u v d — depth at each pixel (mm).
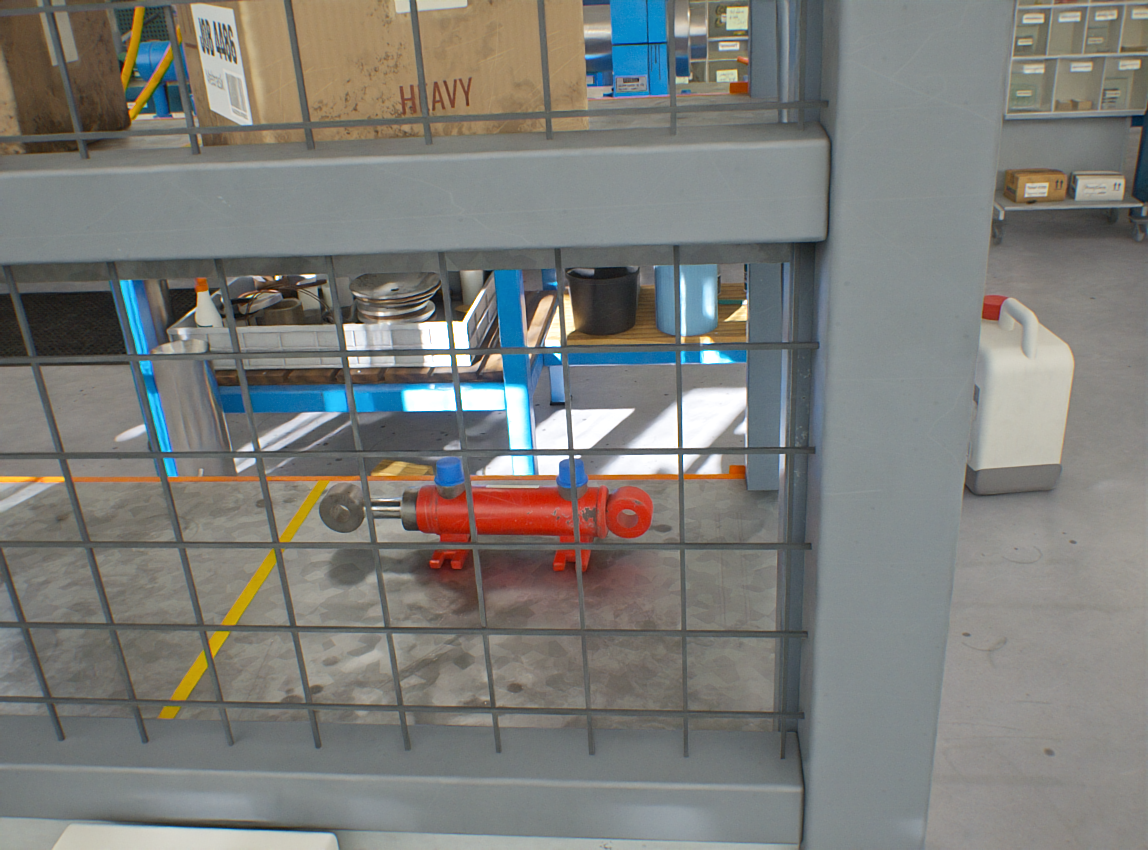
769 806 543
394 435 3348
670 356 2913
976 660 2185
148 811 587
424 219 430
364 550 928
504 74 621
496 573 883
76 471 3238
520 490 898
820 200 412
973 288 412
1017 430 2702
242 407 2770
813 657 496
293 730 598
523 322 2606
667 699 726
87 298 4877
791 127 428
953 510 453
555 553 906
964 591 2410
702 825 553
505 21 610
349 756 576
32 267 523
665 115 785
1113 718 2005
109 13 2841
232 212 436
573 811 557
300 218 434
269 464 3208
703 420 3321
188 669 786
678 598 835
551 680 752
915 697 496
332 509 927
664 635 527
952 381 429
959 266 409
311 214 433
